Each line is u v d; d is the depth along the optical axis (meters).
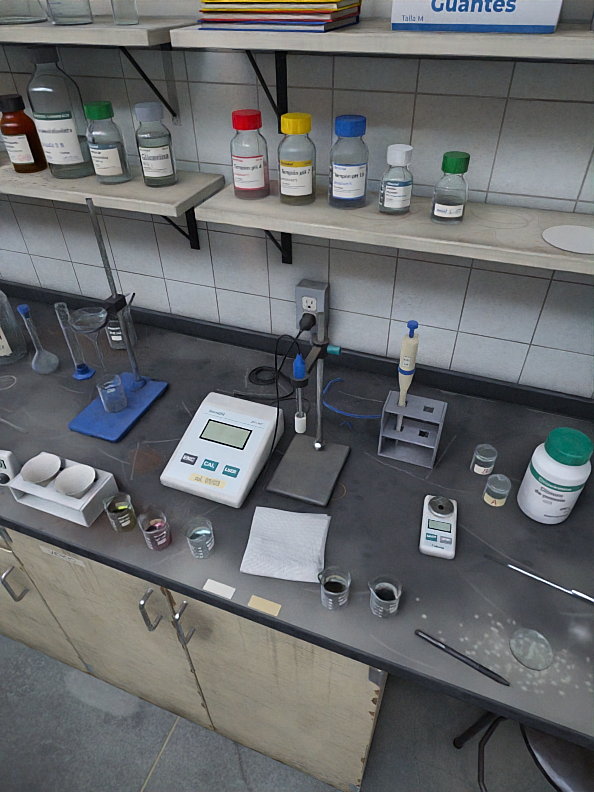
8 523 0.952
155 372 1.285
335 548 0.889
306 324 1.169
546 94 0.823
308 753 1.201
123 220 1.282
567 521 0.924
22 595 1.205
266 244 1.175
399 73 0.879
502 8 0.656
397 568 0.858
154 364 1.311
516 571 0.850
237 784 1.375
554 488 0.860
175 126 1.083
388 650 0.756
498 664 0.738
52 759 1.425
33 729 1.482
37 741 1.459
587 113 0.819
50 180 1.097
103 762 1.418
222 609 0.837
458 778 1.377
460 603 0.809
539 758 0.927
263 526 0.921
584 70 0.788
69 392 1.230
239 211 0.940
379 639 0.768
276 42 0.741
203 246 1.241
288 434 1.107
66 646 1.408
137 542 0.905
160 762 1.416
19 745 1.452
